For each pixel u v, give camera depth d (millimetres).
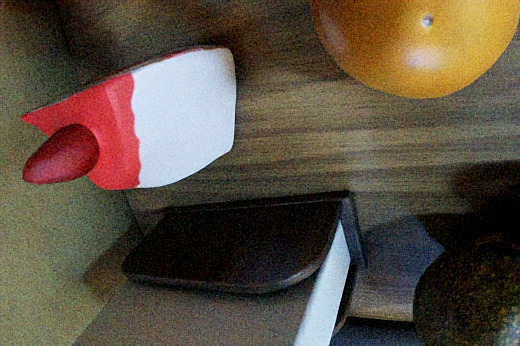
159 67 134
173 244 194
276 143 183
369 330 220
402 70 83
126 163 145
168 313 154
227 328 134
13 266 173
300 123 171
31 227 187
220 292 157
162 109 143
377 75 90
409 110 146
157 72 135
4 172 171
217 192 218
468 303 114
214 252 172
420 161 155
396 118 150
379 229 184
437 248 174
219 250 173
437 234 170
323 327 138
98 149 138
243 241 173
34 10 183
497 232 154
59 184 209
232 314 141
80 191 225
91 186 235
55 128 155
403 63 81
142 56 188
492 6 66
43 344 184
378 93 148
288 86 164
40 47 191
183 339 135
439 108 139
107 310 170
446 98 136
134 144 140
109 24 185
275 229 172
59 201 208
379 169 166
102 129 135
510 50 114
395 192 169
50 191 202
